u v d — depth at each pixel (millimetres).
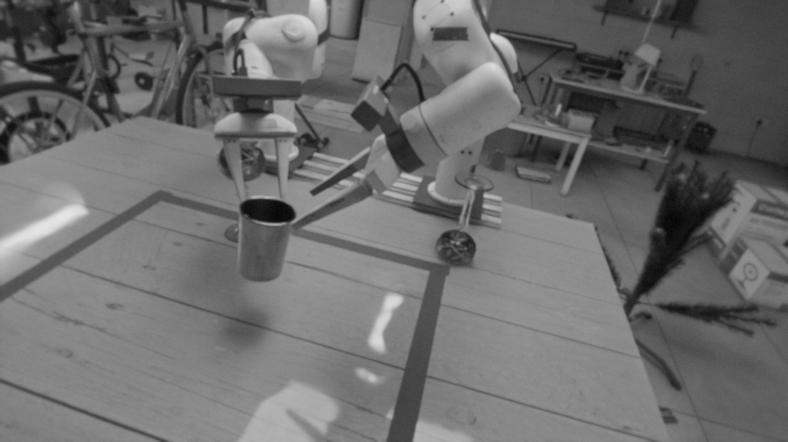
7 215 822
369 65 5333
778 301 2329
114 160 1078
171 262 780
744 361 1943
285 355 641
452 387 637
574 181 3566
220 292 734
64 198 901
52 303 654
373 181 512
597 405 648
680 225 1609
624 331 807
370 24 5256
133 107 3493
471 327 754
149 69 4495
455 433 573
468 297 825
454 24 477
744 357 1967
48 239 781
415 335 717
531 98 5502
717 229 2839
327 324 708
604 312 848
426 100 522
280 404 570
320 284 792
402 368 654
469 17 482
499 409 616
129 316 657
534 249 1016
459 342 719
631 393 678
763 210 2547
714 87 4935
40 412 508
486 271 909
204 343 636
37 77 3780
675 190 1555
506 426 593
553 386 667
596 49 5057
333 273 825
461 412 602
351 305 756
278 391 587
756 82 4805
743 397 1748
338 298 767
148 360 596
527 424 601
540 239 1062
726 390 1769
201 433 520
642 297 2264
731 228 2696
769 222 2570
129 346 610
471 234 1032
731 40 4679
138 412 529
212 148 1226
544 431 595
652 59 3290
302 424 551
